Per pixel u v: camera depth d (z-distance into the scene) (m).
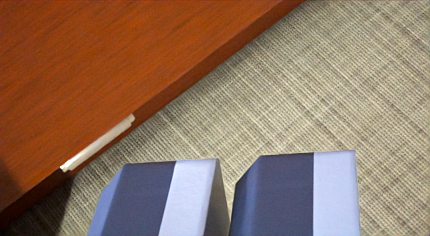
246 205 0.068
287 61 0.523
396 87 0.505
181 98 0.521
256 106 0.512
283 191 0.068
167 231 0.065
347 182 0.068
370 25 0.526
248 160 0.497
